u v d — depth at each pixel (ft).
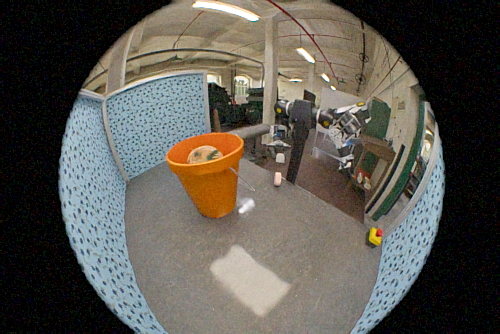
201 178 0.994
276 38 4.454
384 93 3.237
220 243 1.236
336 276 0.807
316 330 0.304
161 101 1.955
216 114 5.966
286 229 1.400
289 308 0.626
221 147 1.610
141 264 0.772
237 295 0.769
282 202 1.767
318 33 4.076
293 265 1.021
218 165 0.952
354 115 1.097
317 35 4.538
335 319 0.341
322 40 5.189
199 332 0.325
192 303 0.615
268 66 6.166
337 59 8.356
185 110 2.561
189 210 1.582
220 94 11.580
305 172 7.127
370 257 0.827
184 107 2.494
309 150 9.975
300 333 0.330
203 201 1.225
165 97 1.975
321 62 11.973
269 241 1.276
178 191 1.879
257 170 2.431
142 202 1.577
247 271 0.989
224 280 0.892
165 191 1.855
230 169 1.128
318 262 1.004
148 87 1.485
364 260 0.834
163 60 8.773
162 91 1.826
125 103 1.224
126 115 1.400
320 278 0.842
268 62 5.952
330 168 7.668
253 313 0.608
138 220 1.275
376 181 4.215
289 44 8.686
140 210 1.434
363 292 0.469
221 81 20.189
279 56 14.051
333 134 1.262
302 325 0.418
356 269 0.783
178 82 1.977
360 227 1.265
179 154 1.312
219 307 0.639
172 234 1.238
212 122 12.838
